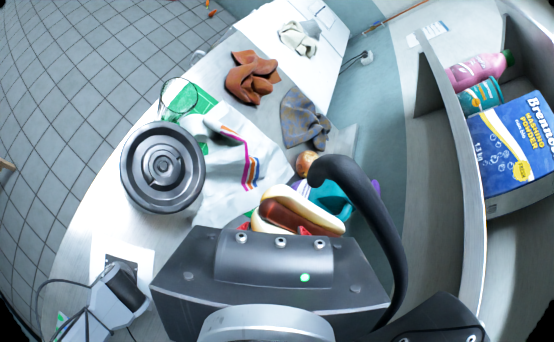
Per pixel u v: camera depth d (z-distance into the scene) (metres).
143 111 1.277
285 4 1.127
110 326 0.160
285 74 0.864
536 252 0.134
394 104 0.834
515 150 0.199
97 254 0.308
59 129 0.840
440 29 0.846
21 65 0.561
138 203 0.314
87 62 1.018
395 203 0.562
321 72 1.112
